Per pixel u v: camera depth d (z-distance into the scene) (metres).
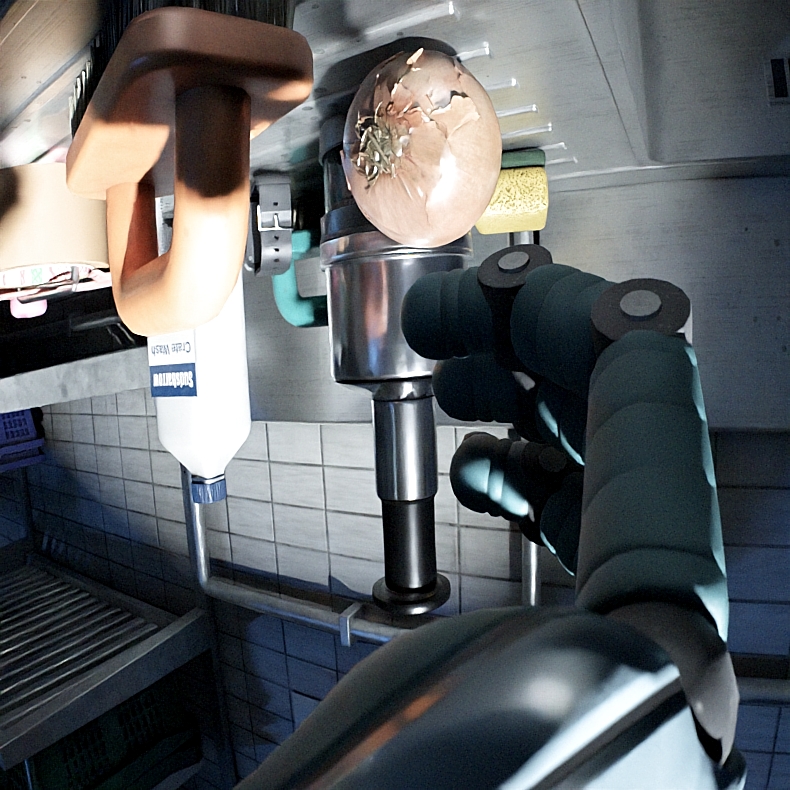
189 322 0.186
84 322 0.992
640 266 0.520
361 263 0.316
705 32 0.401
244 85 0.160
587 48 0.248
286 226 0.429
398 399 0.341
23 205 0.288
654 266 0.512
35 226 0.292
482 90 0.232
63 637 0.915
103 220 0.340
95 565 1.138
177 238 0.167
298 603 0.790
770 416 0.465
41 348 1.179
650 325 0.060
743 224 0.461
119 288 0.233
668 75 0.425
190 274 0.170
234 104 0.161
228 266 0.173
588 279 0.072
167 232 0.539
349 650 0.785
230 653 0.923
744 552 0.506
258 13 0.160
